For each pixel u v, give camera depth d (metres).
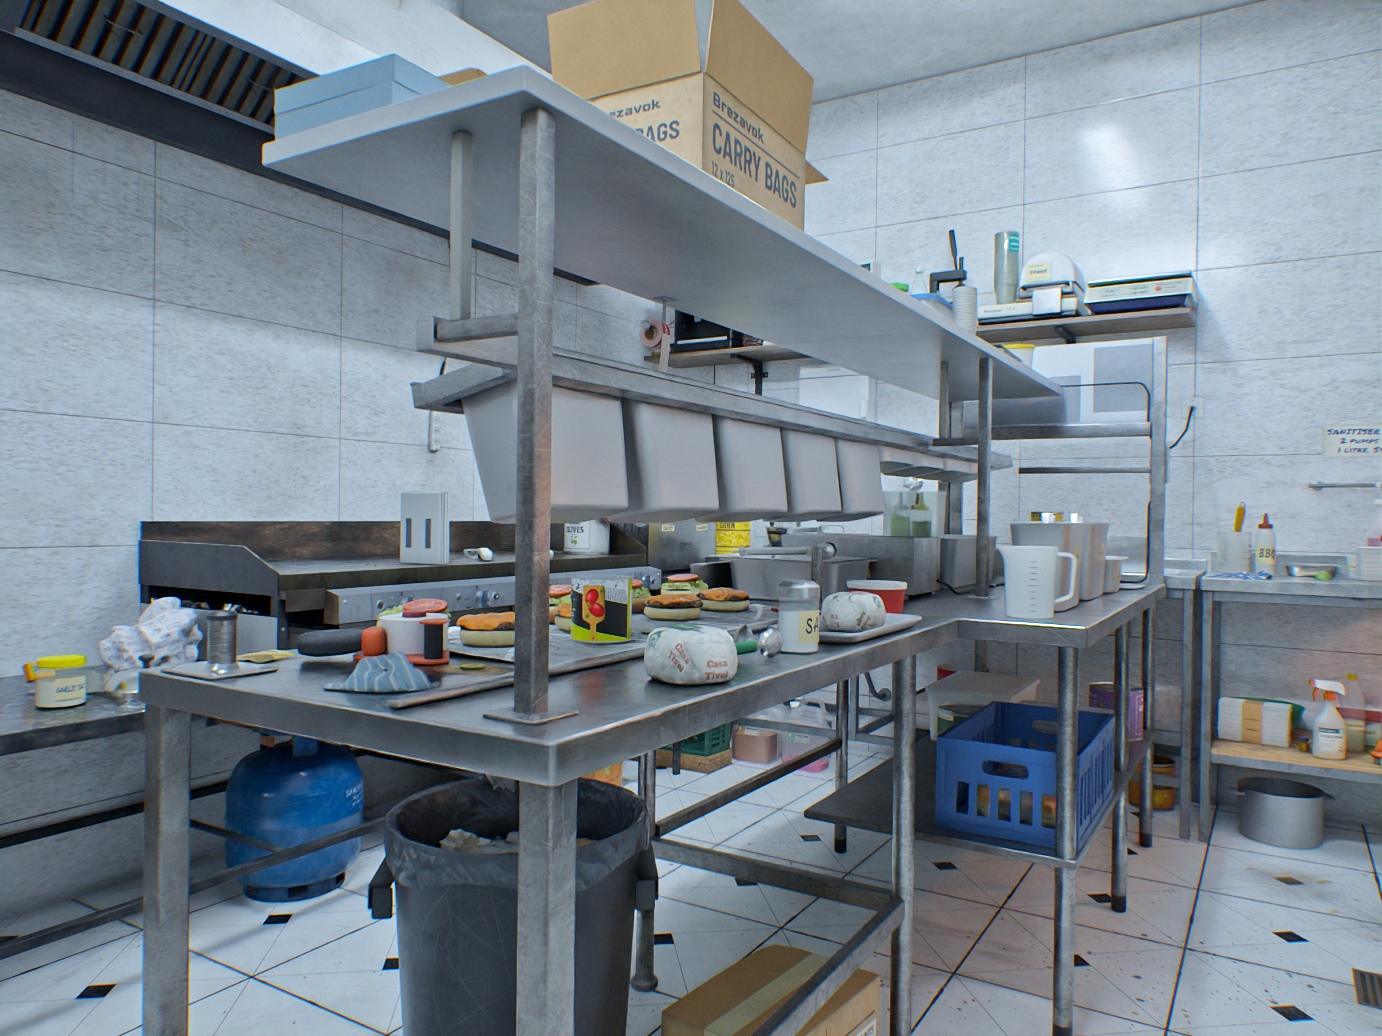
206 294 2.912
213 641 1.229
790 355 4.457
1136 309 3.535
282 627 2.432
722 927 2.486
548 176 0.994
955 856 3.026
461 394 1.259
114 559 2.693
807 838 3.176
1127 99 3.803
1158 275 3.499
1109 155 3.838
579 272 1.663
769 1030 1.363
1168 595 3.243
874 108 4.356
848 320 2.044
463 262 1.049
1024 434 3.342
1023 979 2.228
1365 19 3.398
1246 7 3.590
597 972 1.468
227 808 2.630
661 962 2.288
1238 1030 2.017
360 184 1.225
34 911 2.529
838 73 4.189
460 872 1.384
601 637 1.536
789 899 2.672
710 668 1.182
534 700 0.987
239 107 2.918
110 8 2.502
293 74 2.946
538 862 0.902
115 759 2.704
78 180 2.599
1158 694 3.743
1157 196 3.747
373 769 3.476
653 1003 2.097
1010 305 3.763
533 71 0.954
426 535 2.912
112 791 2.698
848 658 1.491
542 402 0.991
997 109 4.068
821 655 1.456
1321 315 3.466
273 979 2.182
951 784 2.109
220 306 2.951
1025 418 3.366
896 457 2.454
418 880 1.413
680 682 1.179
